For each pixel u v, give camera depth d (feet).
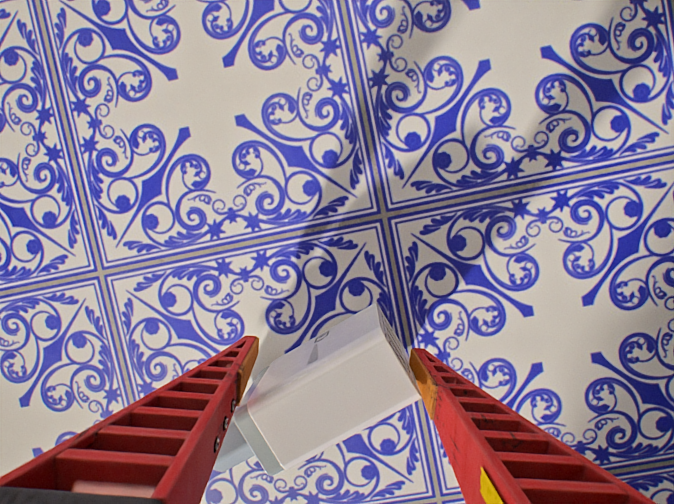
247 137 0.568
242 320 0.588
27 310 0.606
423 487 0.592
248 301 0.585
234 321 0.589
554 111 0.541
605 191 0.545
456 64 0.544
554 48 0.535
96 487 0.253
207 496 0.612
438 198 0.559
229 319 0.589
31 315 0.606
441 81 0.547
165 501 0.222
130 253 0.590
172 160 0.576
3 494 0.214
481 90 0.545
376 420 0.435
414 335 0.575
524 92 0.542
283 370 0.490
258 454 0.444
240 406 0.454
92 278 0.596
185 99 0.569
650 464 0.570
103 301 0.598
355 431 0.437
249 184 0.572
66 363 0.609
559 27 0.533
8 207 0.596
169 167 0.577
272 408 0.437
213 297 0.588
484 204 0.556
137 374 0.604
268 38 0.556
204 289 0.588
